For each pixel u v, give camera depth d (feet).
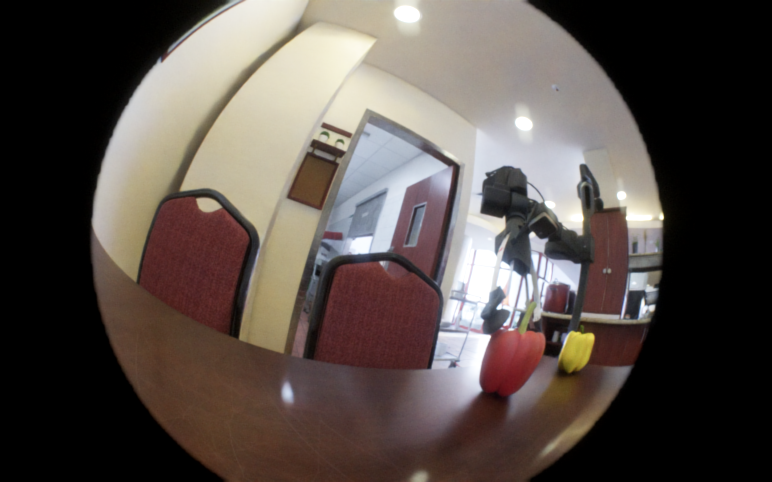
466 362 8.585
